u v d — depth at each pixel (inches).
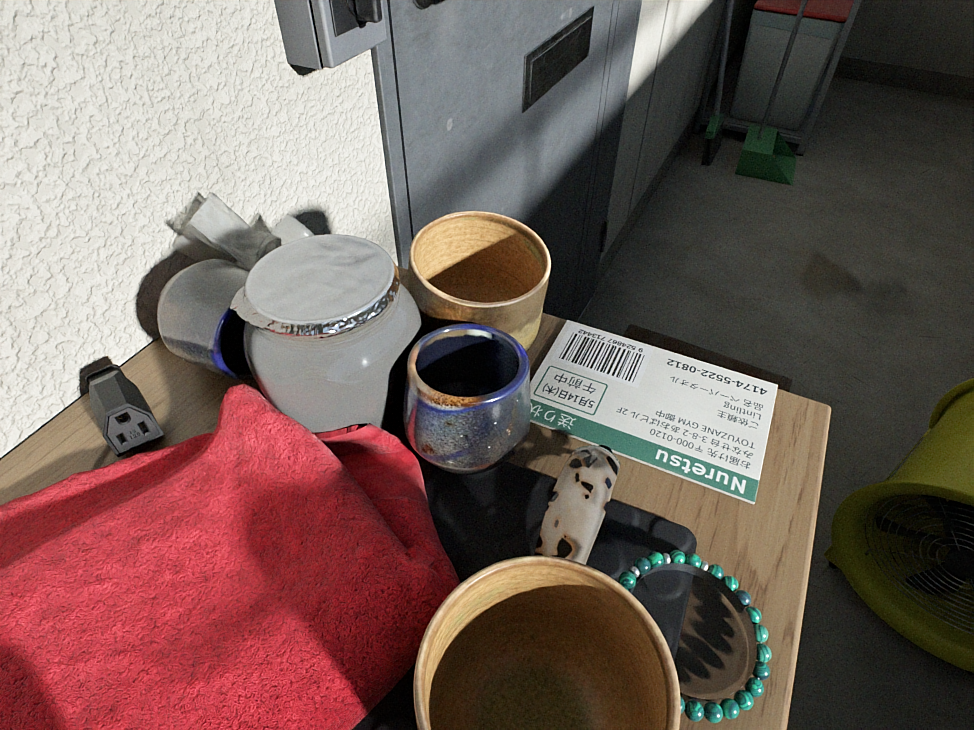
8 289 13.06
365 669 9.38
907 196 87.85
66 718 9.08
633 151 66.36
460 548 12.22
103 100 13.57
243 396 12.50
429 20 23.43
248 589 10.46
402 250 27.46
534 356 16.42
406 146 24.93
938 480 36.62
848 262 76.06
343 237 13.17
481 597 8.99
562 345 16.58
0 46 11.44
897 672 41.55
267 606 10.04
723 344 65.29
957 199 87.34
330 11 16.63
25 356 13.88
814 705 40.13
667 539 12.35
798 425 14.70
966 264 75.85
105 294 15.22
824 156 96.75
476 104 29.23
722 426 14.56
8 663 9.63
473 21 26.41
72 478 13.02
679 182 90.50
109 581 10.64
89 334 15.18
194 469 12.58
